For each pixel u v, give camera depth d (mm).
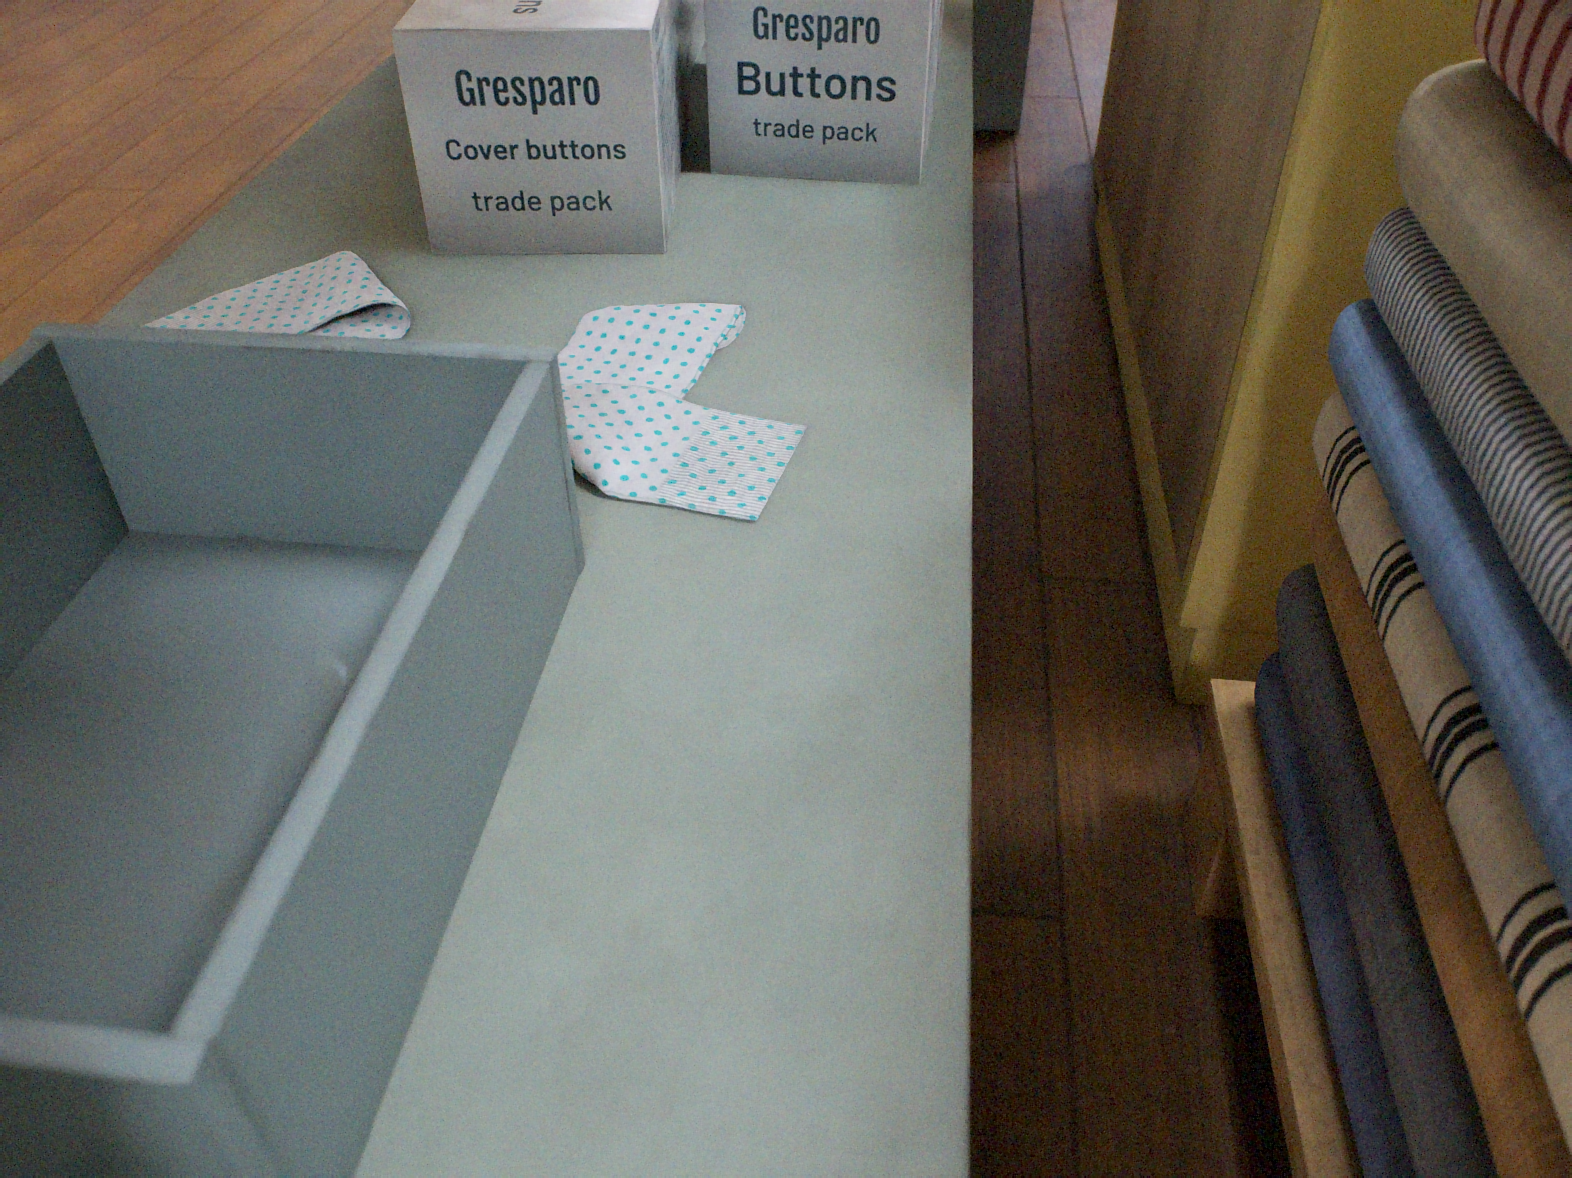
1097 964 611
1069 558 851
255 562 486
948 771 414
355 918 302
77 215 1291
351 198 771
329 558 488
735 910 373
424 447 460
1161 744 721
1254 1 626
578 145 670
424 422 453
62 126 1488
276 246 720
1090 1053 575
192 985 344
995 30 1384
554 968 358
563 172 679
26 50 1715
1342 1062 455
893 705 437
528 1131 321
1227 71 675
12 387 430
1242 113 637
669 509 524
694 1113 325
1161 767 708
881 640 462
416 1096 328
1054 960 613
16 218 1287
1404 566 427
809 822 398
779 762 417
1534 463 339
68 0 1902
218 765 406
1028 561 849
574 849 390
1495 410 363
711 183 784
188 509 491
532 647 434
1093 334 1086
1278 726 563
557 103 656
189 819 389
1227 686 631
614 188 685
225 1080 245
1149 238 881
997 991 600
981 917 632
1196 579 684
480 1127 322
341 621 460
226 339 443
